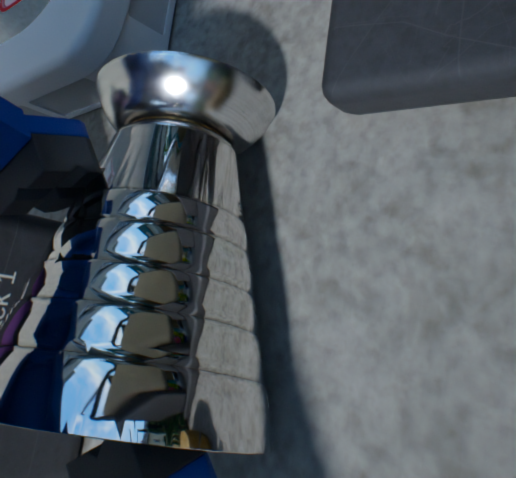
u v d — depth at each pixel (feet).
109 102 0.458
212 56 0.636
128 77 0.437
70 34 0.624
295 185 0.482
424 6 0.401
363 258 0.412
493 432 0.316
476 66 0.358
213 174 0.412
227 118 0.444
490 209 0.366
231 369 0.334
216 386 0.318
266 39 0.585
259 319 0.451
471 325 0.346
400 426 0.350
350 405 0.376
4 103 0.379
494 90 0.367
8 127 0.370
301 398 0.401
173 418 0.294
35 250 0.520
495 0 0.365
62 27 0.647
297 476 0.380
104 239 0.356
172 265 0.349
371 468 0.351
